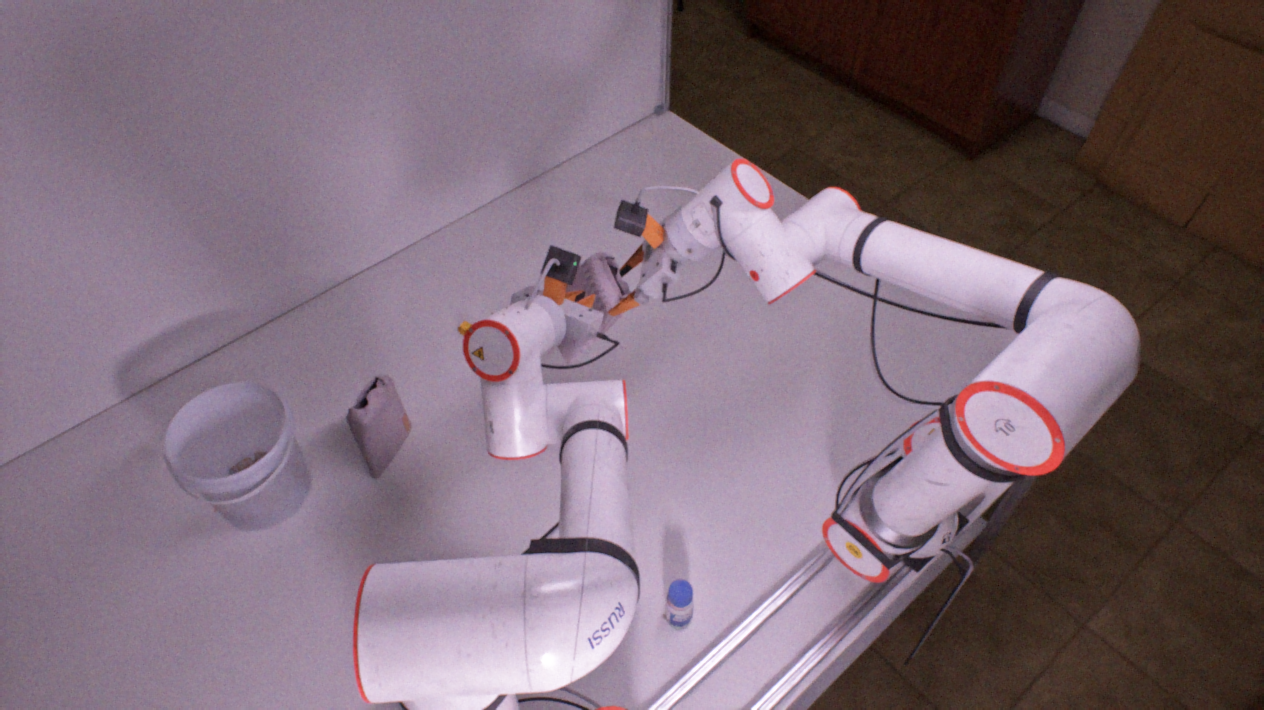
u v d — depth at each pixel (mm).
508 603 709
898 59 3354
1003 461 918
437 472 1564
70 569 1460
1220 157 2906
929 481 1057
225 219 1599
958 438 963
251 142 1543
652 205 2016
